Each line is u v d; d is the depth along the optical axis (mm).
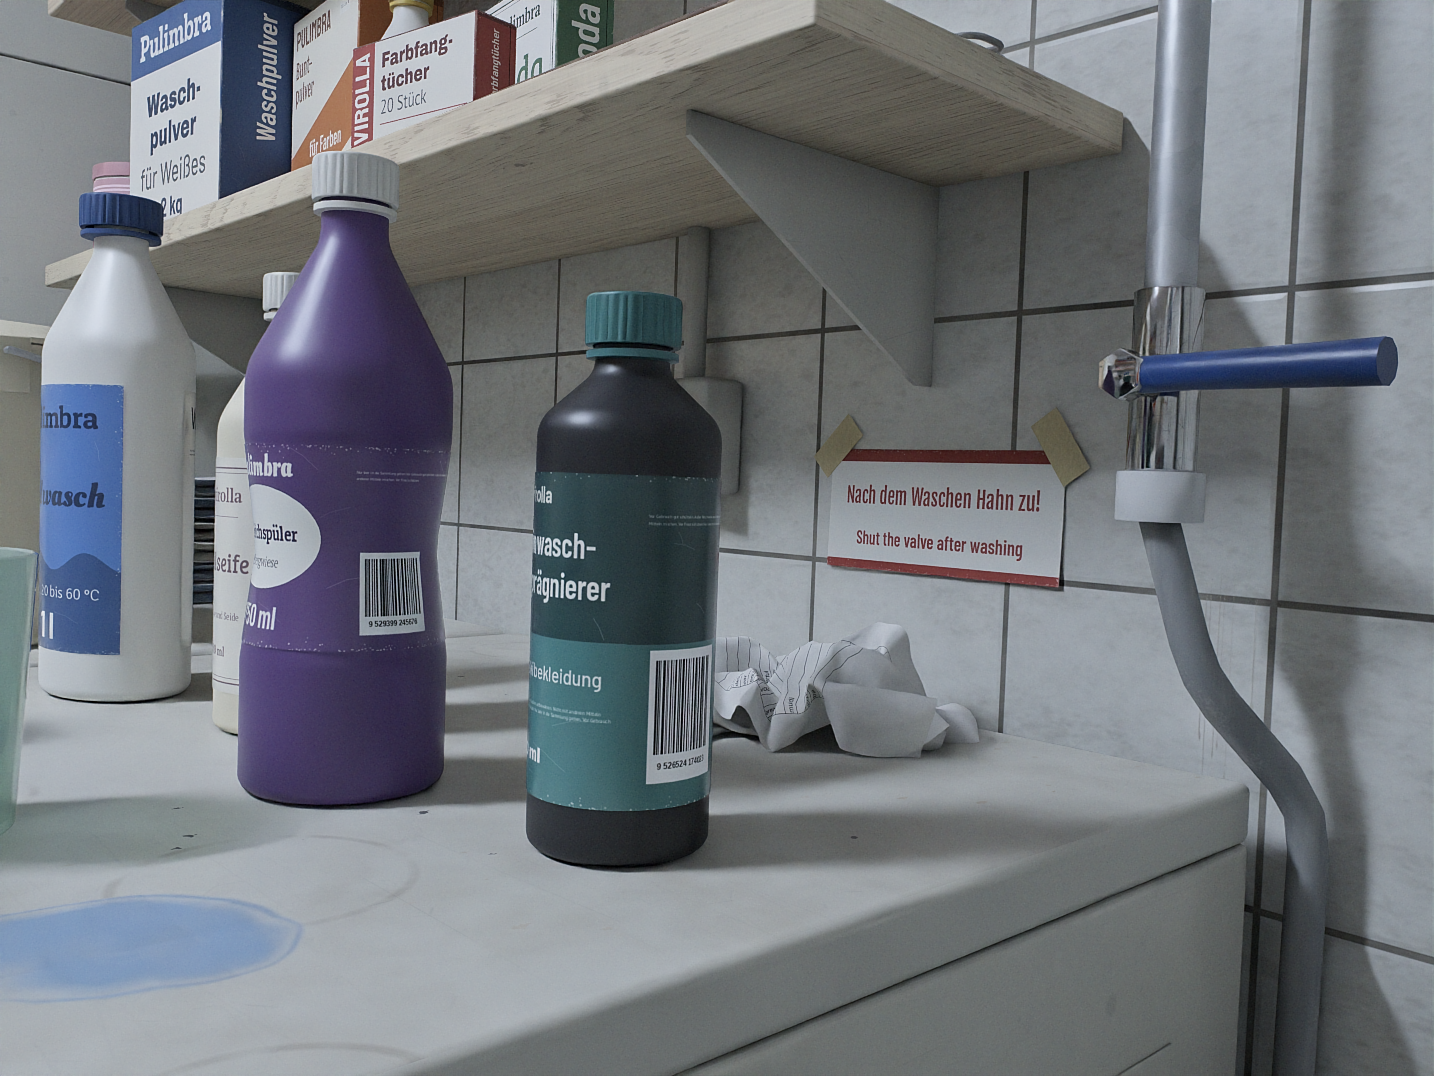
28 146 1291
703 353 857
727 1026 326
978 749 602
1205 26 519
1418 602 533
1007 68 559
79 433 628
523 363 1045
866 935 365
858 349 768
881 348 693
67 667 636
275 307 576
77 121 1322
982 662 701
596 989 304
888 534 747
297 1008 287
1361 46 550
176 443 647
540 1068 284
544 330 1021
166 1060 260
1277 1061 552
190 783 485
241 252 1022
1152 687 625
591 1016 295
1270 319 580
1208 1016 532
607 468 388
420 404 464
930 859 420
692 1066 320
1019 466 680
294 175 818
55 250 1314
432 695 480
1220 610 598
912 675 660
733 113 588
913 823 465
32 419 792
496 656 851
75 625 633
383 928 339
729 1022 327
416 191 776
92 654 632
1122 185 636
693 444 397
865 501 761
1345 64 555
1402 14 537
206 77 1071
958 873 406
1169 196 522
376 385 451
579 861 396
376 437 452
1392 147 540
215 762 520
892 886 390
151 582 639
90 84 1329
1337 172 557
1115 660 640
